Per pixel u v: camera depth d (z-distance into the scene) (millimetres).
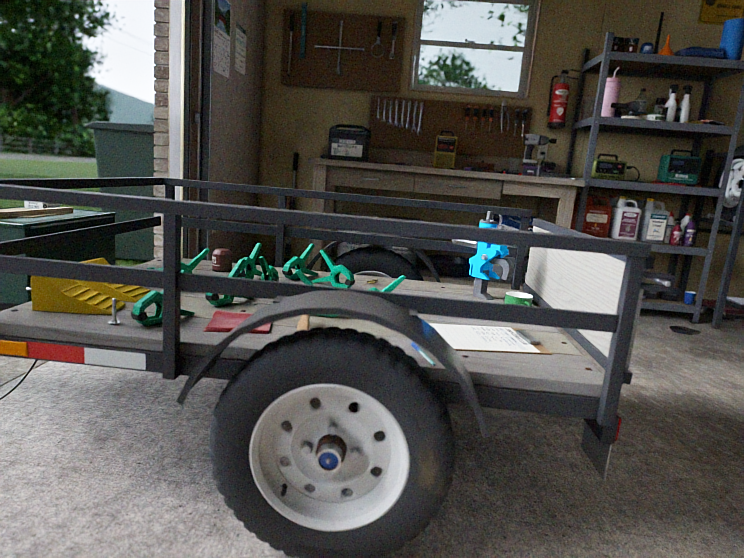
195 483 1389
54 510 1242
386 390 1033
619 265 1252
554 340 1499
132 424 1663
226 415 1069
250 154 3863
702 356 2892
